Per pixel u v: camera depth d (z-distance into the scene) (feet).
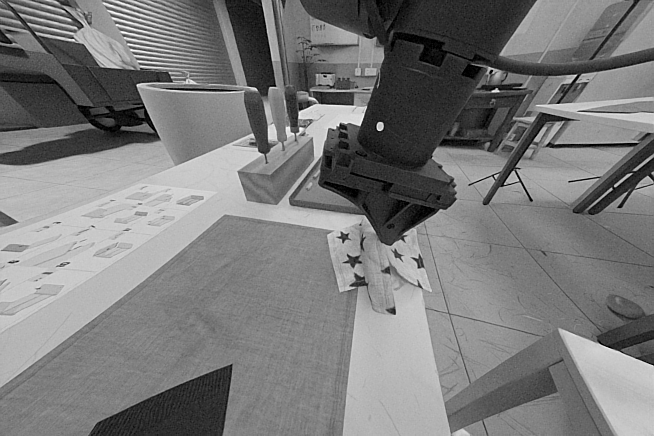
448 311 3.285
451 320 3.171
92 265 0.928
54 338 0.706
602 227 5.099
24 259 0.965
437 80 0.325
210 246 1.013
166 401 0.558
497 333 3.050
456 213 5.523
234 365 0.615
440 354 2.801
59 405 0.580
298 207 1.314
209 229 1.120
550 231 4.950
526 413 2.432
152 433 0.520
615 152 9.038
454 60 0.310
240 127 2.908
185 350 0.650
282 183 1.374
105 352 0.660
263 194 1.302
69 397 0.589
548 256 4.305
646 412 0.782
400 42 0.335
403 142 0.388
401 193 0.448
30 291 0.840
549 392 1.065
